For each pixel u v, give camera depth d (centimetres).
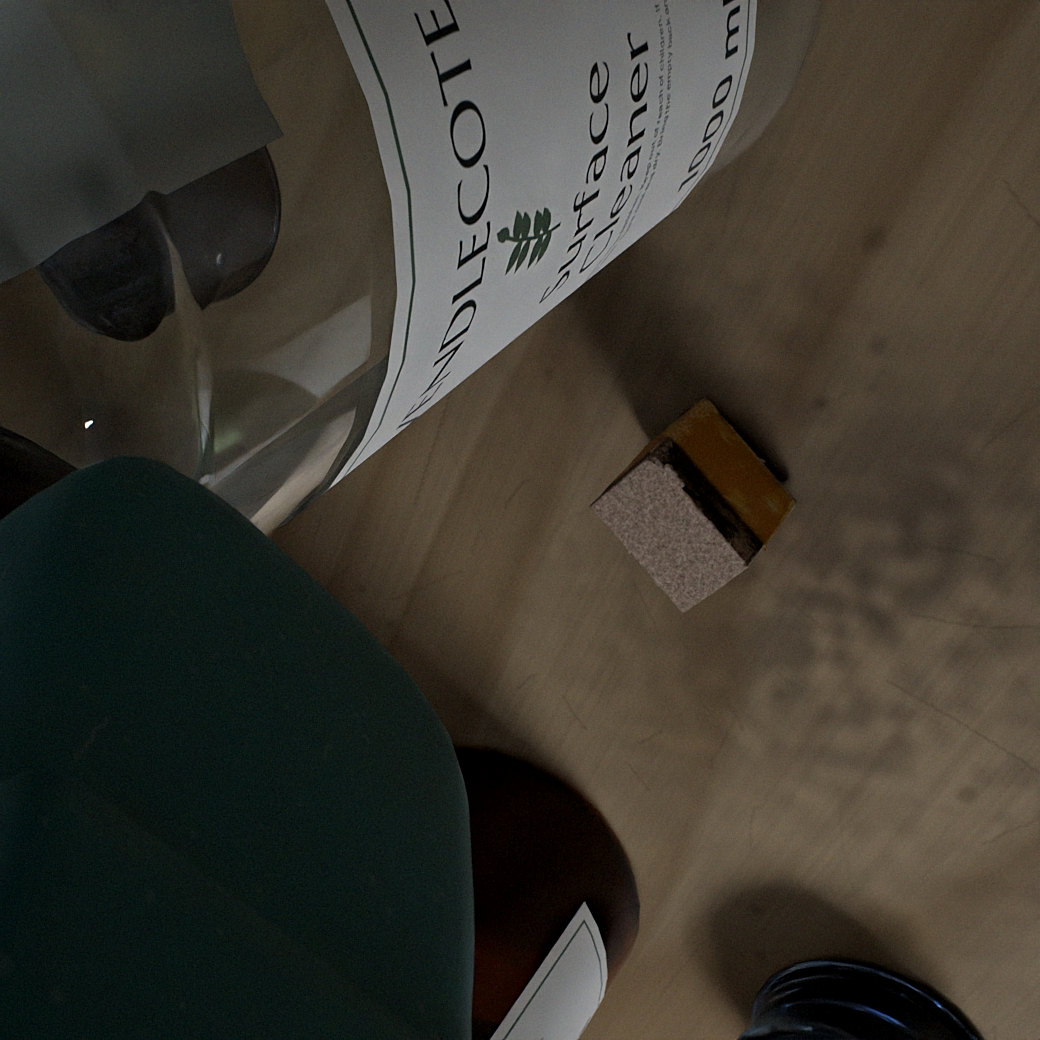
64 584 6.2
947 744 32.4
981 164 26.4
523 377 33.2
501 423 34.0
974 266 27.3
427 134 15.9
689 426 30.2
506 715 38.3
